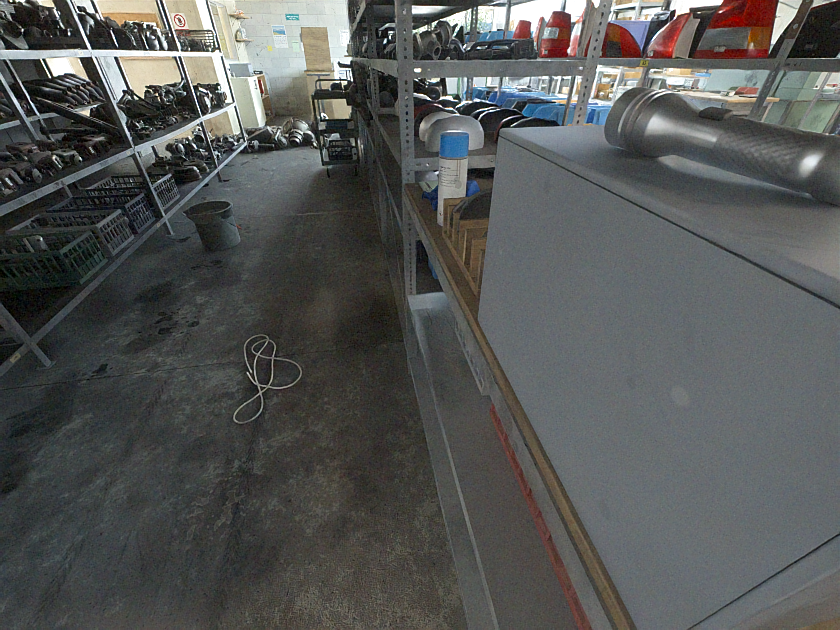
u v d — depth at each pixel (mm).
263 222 3257
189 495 1234
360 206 3595
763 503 160
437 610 976
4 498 1228
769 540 159
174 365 1753
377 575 1043
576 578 317
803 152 192
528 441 397
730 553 179
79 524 1159
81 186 4177
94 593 1010
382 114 1980
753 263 155
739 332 162
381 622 956
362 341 1896
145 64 5932
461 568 953
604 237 245
